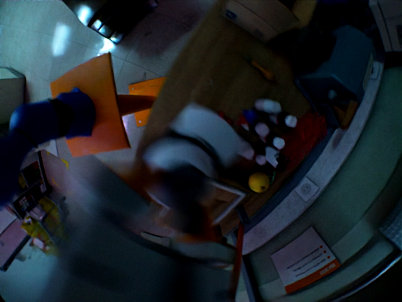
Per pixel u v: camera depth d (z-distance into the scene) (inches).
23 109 3.53
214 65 11.95
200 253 2.15
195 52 11.16
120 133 13.82
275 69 12.42
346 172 11.66
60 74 29.88
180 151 3.38
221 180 16.03
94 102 11.68
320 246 10.13
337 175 12.96
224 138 3.81
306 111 15.10
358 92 6.45
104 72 10.46
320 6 6.58
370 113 9.24
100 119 12.69
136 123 45.56
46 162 45.82
